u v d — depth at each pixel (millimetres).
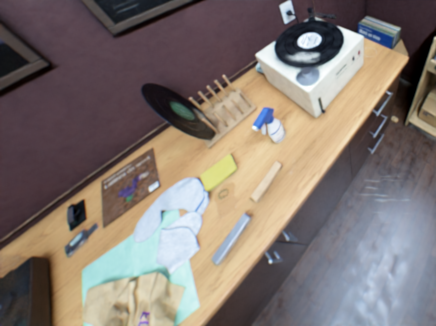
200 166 655
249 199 575
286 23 1089
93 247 475
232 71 929
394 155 1403
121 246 482
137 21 566
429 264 953
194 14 709
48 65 442
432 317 802
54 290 391
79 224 513
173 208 555
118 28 536
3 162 420
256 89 908
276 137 676
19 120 432
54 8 433
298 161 655
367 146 1149
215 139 716
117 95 604
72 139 539
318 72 697
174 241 490
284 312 850
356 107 802
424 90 1627
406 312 825
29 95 438
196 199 572
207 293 418
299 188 593
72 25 470
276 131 663
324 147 686
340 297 885
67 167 546
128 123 655
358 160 1100
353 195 1232
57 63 468
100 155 613
